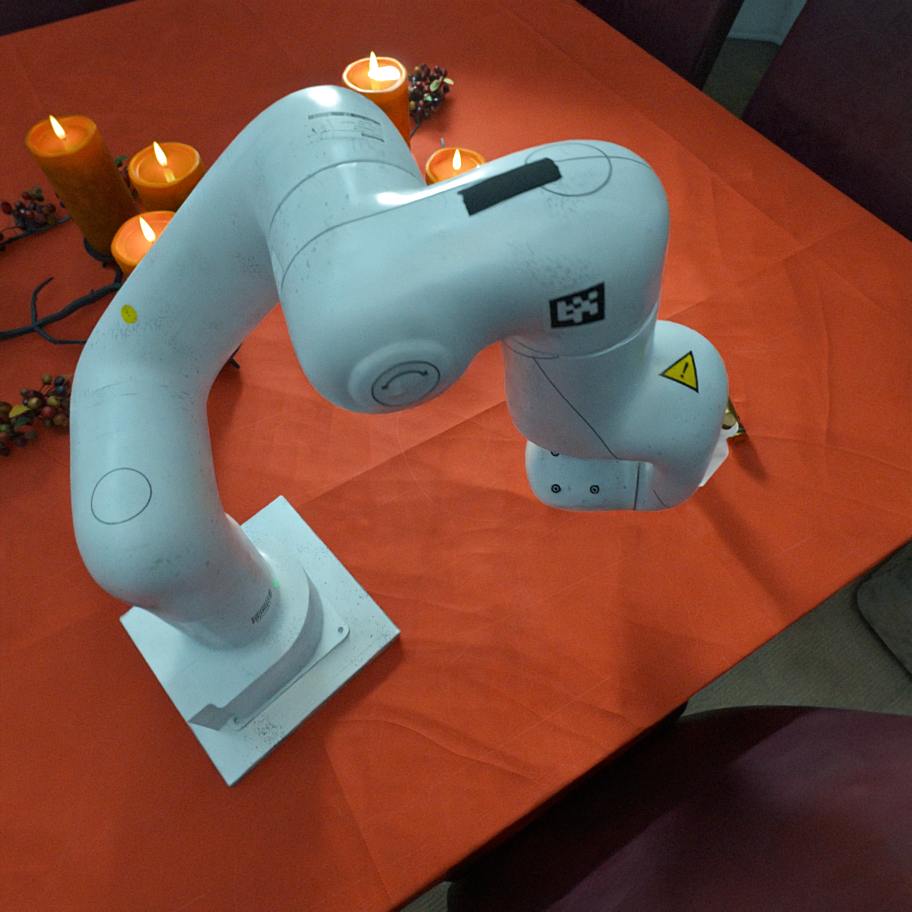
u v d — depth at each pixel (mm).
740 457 663
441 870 482
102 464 333
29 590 601
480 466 662
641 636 571
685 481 377
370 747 528
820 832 399
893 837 366
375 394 244
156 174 649
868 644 1293
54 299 791
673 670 555
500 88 1009
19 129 971
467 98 997
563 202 221
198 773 519
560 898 499
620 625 576
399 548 618
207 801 509
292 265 243
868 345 736
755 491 643
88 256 829
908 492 639
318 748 528
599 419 324
